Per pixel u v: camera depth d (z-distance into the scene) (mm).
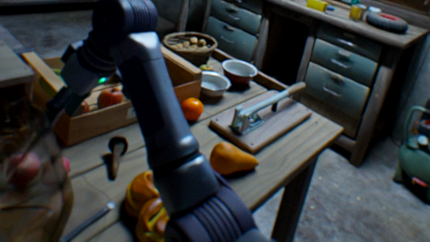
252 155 866
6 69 737
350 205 1885
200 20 3927
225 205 416
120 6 472
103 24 482
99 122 802
